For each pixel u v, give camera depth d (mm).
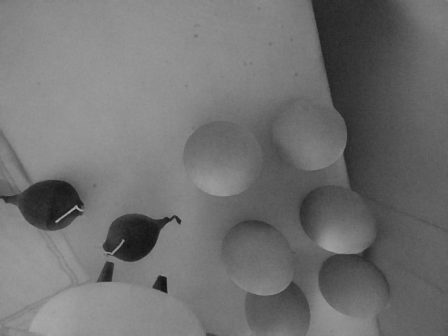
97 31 191
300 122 190
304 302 221
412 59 283
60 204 179
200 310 249
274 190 245
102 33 192
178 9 201
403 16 275
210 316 252
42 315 125
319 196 225
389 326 488
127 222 197
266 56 223
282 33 223
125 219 199
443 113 274
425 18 258
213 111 220
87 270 218
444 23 246
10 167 192
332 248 218
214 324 255
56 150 198
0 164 190
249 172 176
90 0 187
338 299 233
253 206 243
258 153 180
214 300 250
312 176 252
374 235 209
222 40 212
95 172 207
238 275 203
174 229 230
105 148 206
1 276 203
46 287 212
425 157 309
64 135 198
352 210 210
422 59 274
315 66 234
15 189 196
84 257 216
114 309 123
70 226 210
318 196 225
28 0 179
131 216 202
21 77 186
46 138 195
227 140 176
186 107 215
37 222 178
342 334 294
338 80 386
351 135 402
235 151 173
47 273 211
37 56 186
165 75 207
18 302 209
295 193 251
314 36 231
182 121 216
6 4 177
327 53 386
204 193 230
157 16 199
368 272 229
